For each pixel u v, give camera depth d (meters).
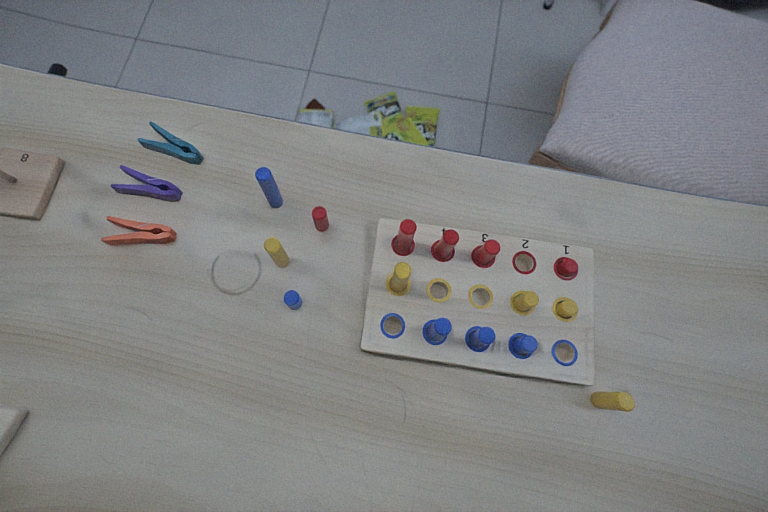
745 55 1.039
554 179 0.683
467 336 0.584
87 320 0.611
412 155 0.693
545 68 1.626
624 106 1.002
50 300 0.619
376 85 1.597
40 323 0.610
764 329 0.621
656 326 0.619
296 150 0.693
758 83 1.017
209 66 1.611
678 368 0.603
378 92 1.588
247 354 0.600
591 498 0.556
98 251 0.640
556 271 0.612
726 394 0.595
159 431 0.571
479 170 0.686
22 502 0.552
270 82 1.594
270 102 1.570
